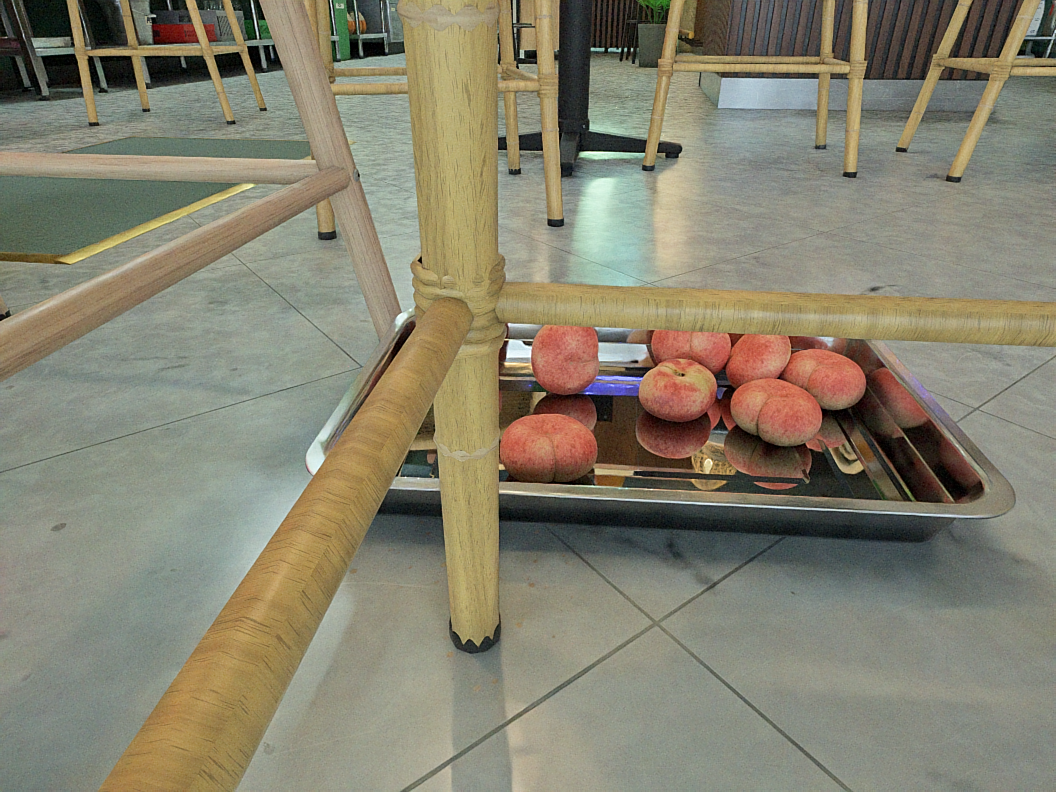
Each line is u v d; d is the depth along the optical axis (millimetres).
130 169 607
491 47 185
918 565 418
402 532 445
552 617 382
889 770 304
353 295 829
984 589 400
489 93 191
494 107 196
